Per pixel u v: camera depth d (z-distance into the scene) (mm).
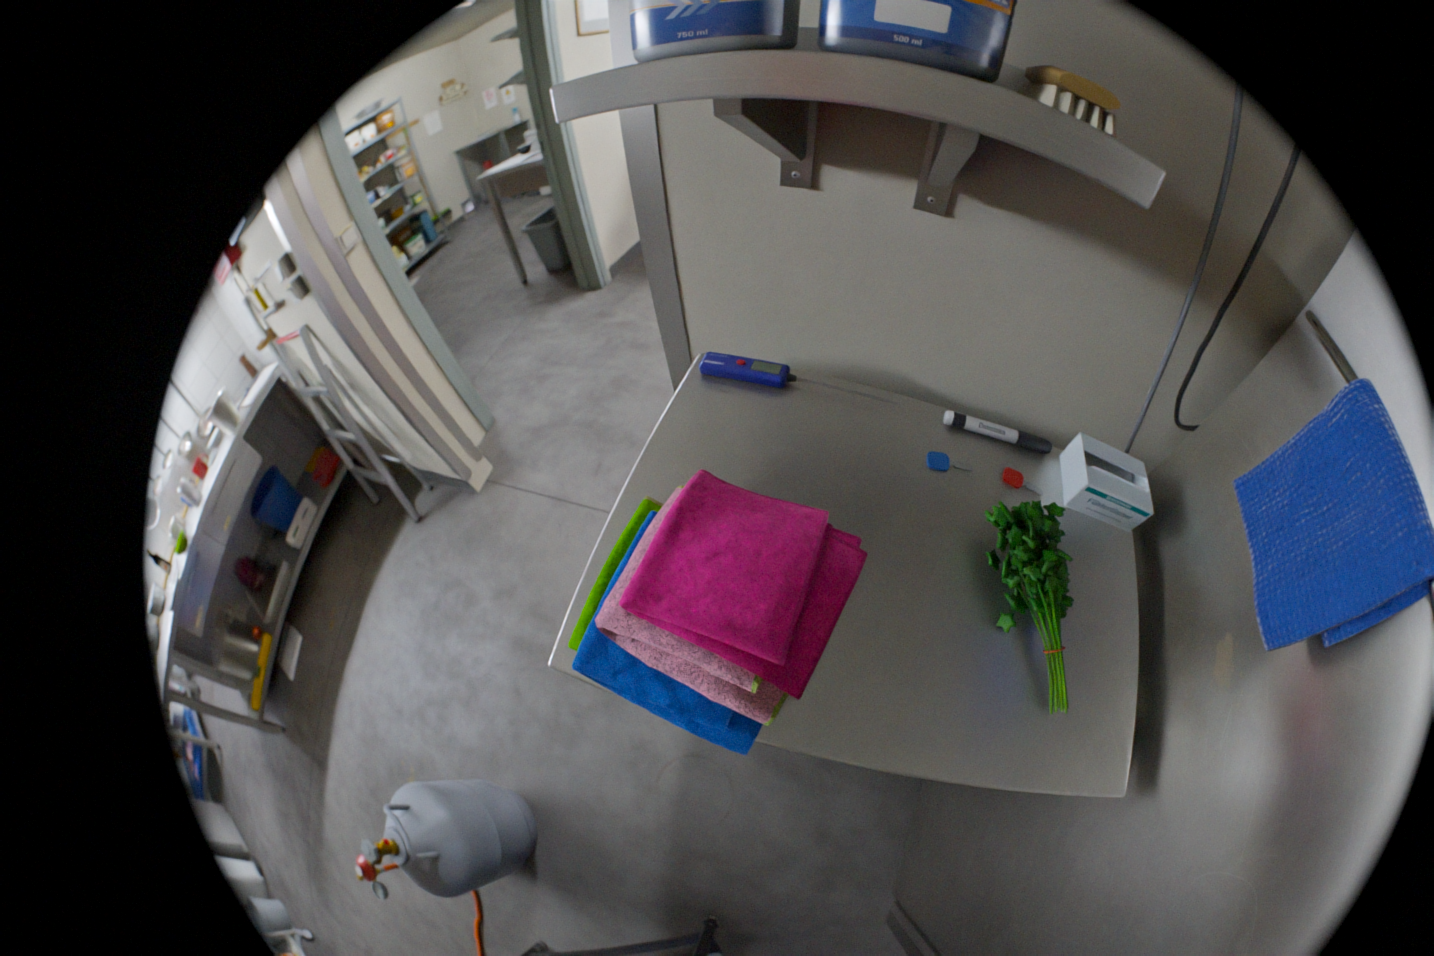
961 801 727
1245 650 230
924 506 414
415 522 1300
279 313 410
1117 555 408
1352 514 98
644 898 905
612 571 361
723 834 1002
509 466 1410
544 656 1156
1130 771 338
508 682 1113
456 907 776
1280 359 186
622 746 1077
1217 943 110
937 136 208
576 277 1941
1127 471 419
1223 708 239
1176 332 253
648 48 105
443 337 1772
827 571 366
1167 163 142
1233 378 290
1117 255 258
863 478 423
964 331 419
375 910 654
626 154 279
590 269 1748
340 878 656
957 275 357
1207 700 263
